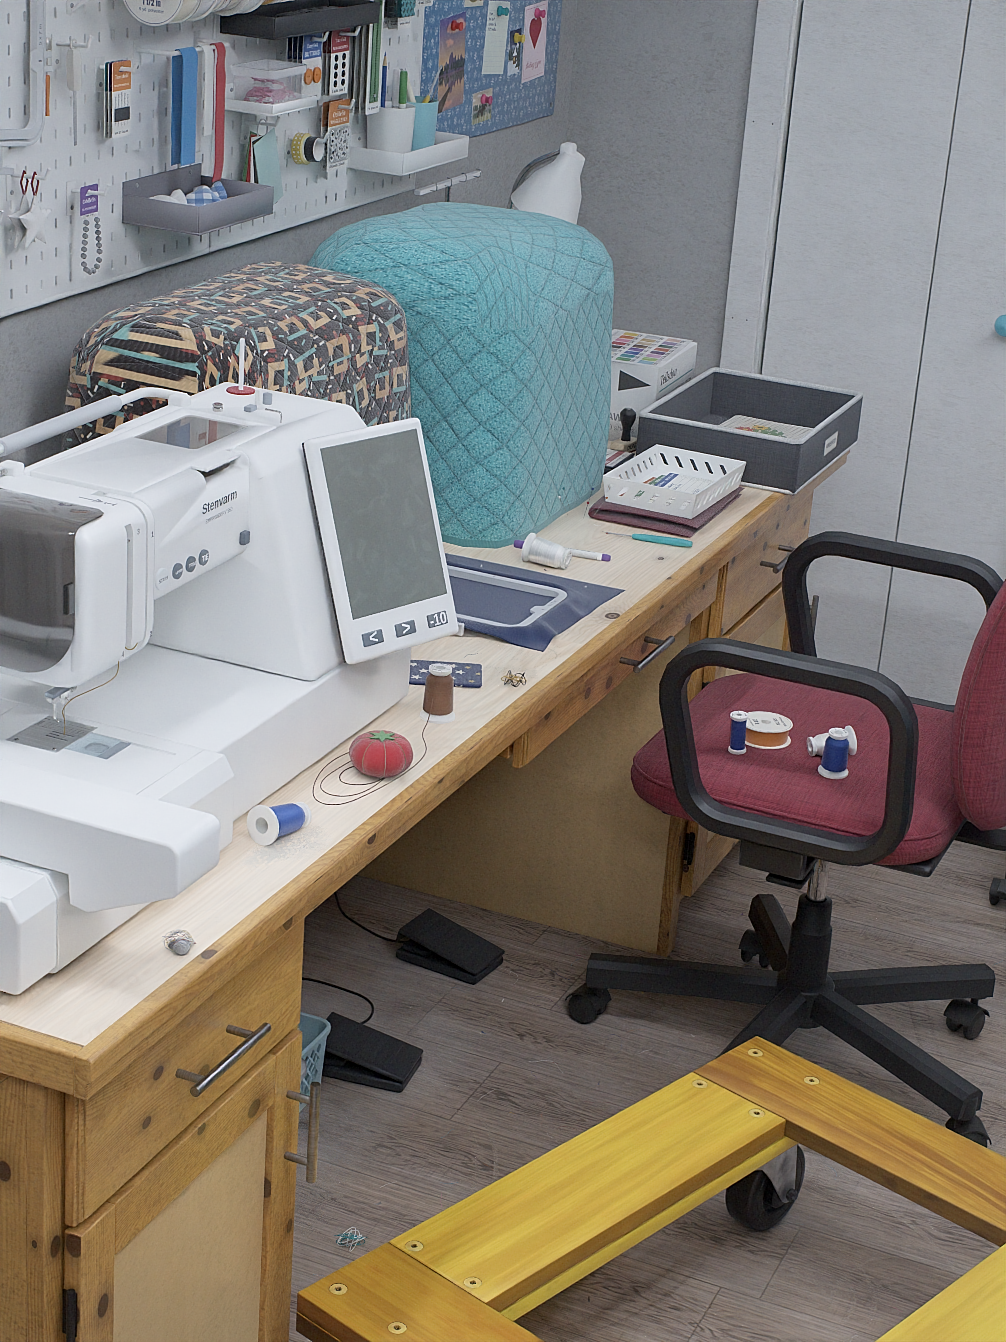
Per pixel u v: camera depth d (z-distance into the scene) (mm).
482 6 3989
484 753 2755
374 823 2517
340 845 2463
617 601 3217
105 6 2957
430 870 4027
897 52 4204
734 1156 2937
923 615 4510
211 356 2849
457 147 3768
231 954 2250
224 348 2855
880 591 4529
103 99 2995
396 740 2619
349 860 2460
